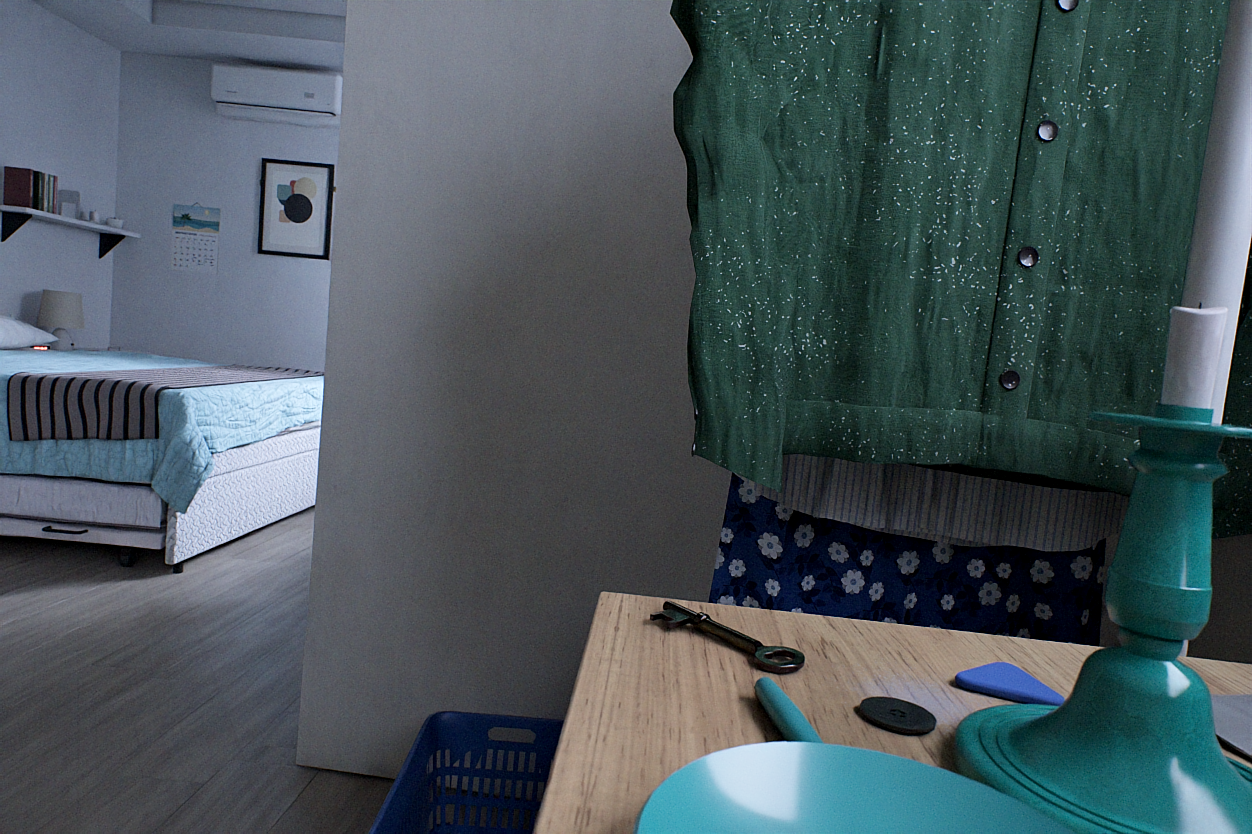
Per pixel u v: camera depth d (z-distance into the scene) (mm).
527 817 1533
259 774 1595
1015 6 634
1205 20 622
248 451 3104
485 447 1540
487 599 1560
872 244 645
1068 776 244
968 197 641
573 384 1513
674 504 1507
